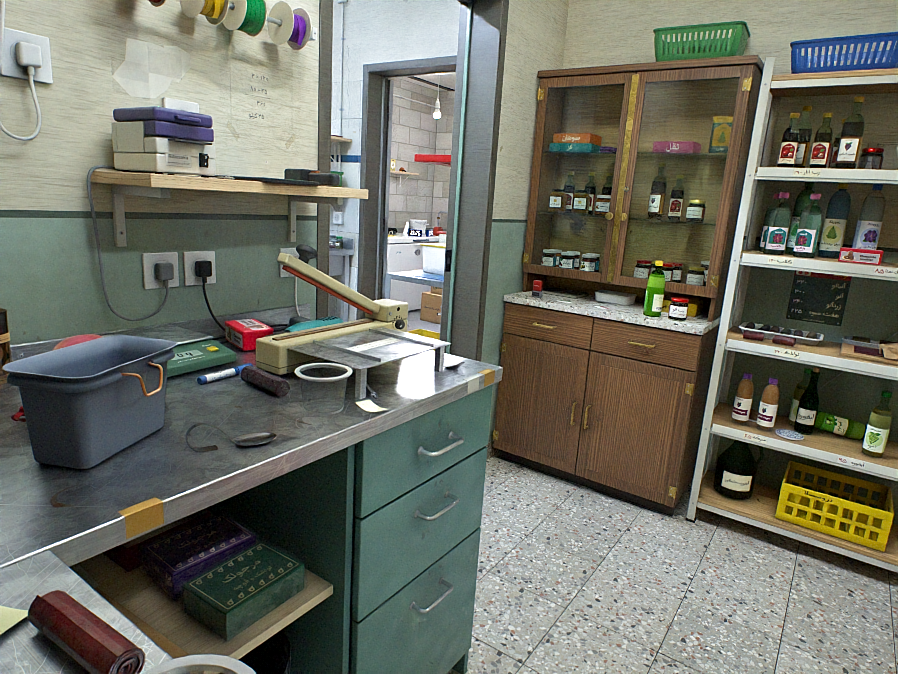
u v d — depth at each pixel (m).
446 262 2.681
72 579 0.572
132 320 1.319
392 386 1.211
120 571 1.116
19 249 1.140
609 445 2.579
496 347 2.824
